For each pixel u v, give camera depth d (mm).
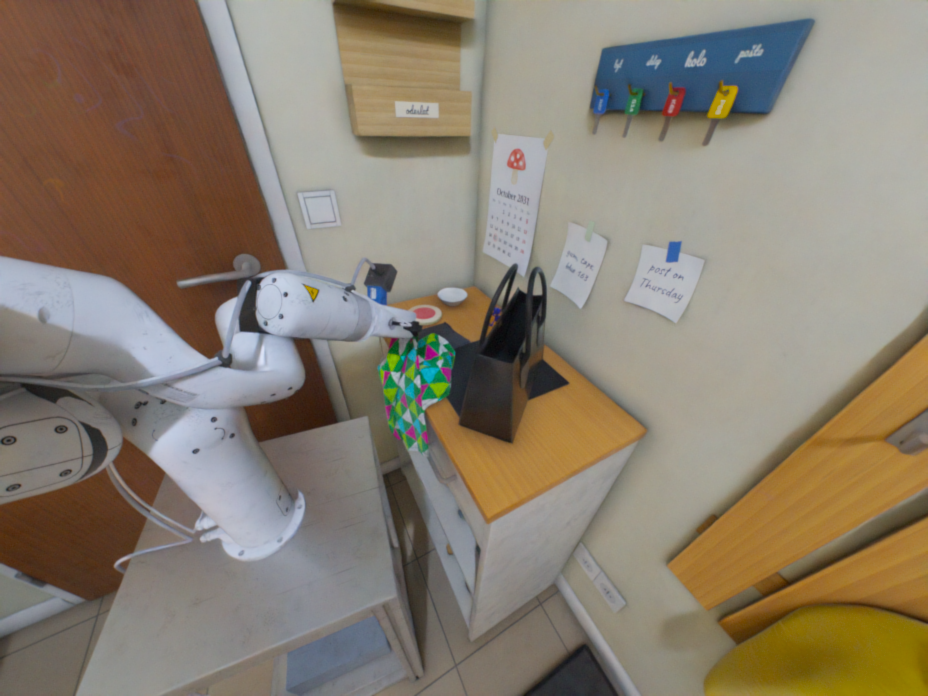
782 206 370
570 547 913
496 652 996
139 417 333
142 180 581
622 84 477
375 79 674
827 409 383
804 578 438
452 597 1104
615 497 758
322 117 673
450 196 898
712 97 388
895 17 275
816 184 342
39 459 252
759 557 483
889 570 360
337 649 806
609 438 584
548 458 546
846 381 362
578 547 949
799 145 345
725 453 503
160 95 537
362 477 611
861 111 304
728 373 468
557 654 997
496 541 554
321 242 807
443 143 813
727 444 497
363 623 848
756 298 414
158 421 328
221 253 698
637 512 708
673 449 584
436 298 989
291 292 346
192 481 376
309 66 621
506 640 1019
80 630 1006
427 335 749
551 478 517
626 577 803
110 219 590
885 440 334
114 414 349
